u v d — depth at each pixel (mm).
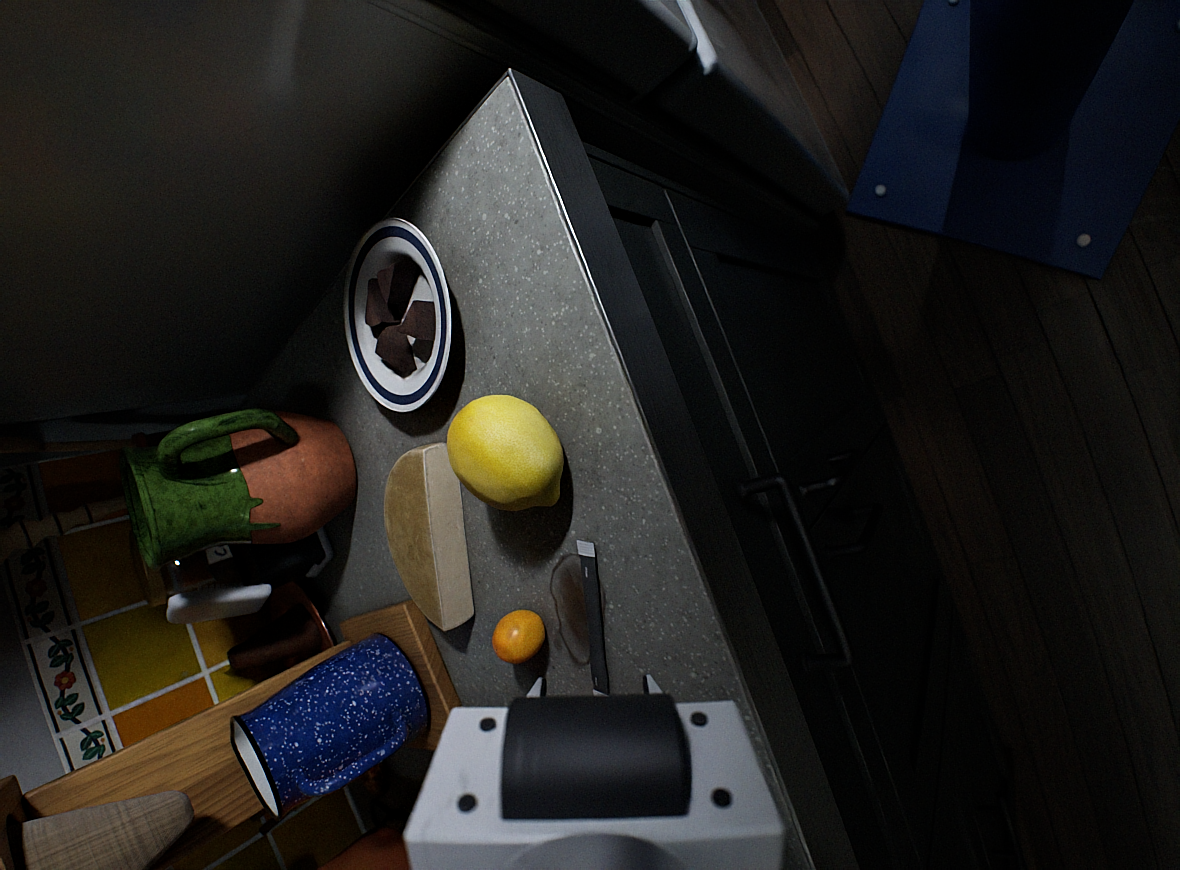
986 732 813
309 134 317
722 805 137
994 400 882
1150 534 766
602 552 294
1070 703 865
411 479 354
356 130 330
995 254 845
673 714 152
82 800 309
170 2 204
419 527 356
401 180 401
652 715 152
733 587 272
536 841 130
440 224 333
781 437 470
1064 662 865
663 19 335
